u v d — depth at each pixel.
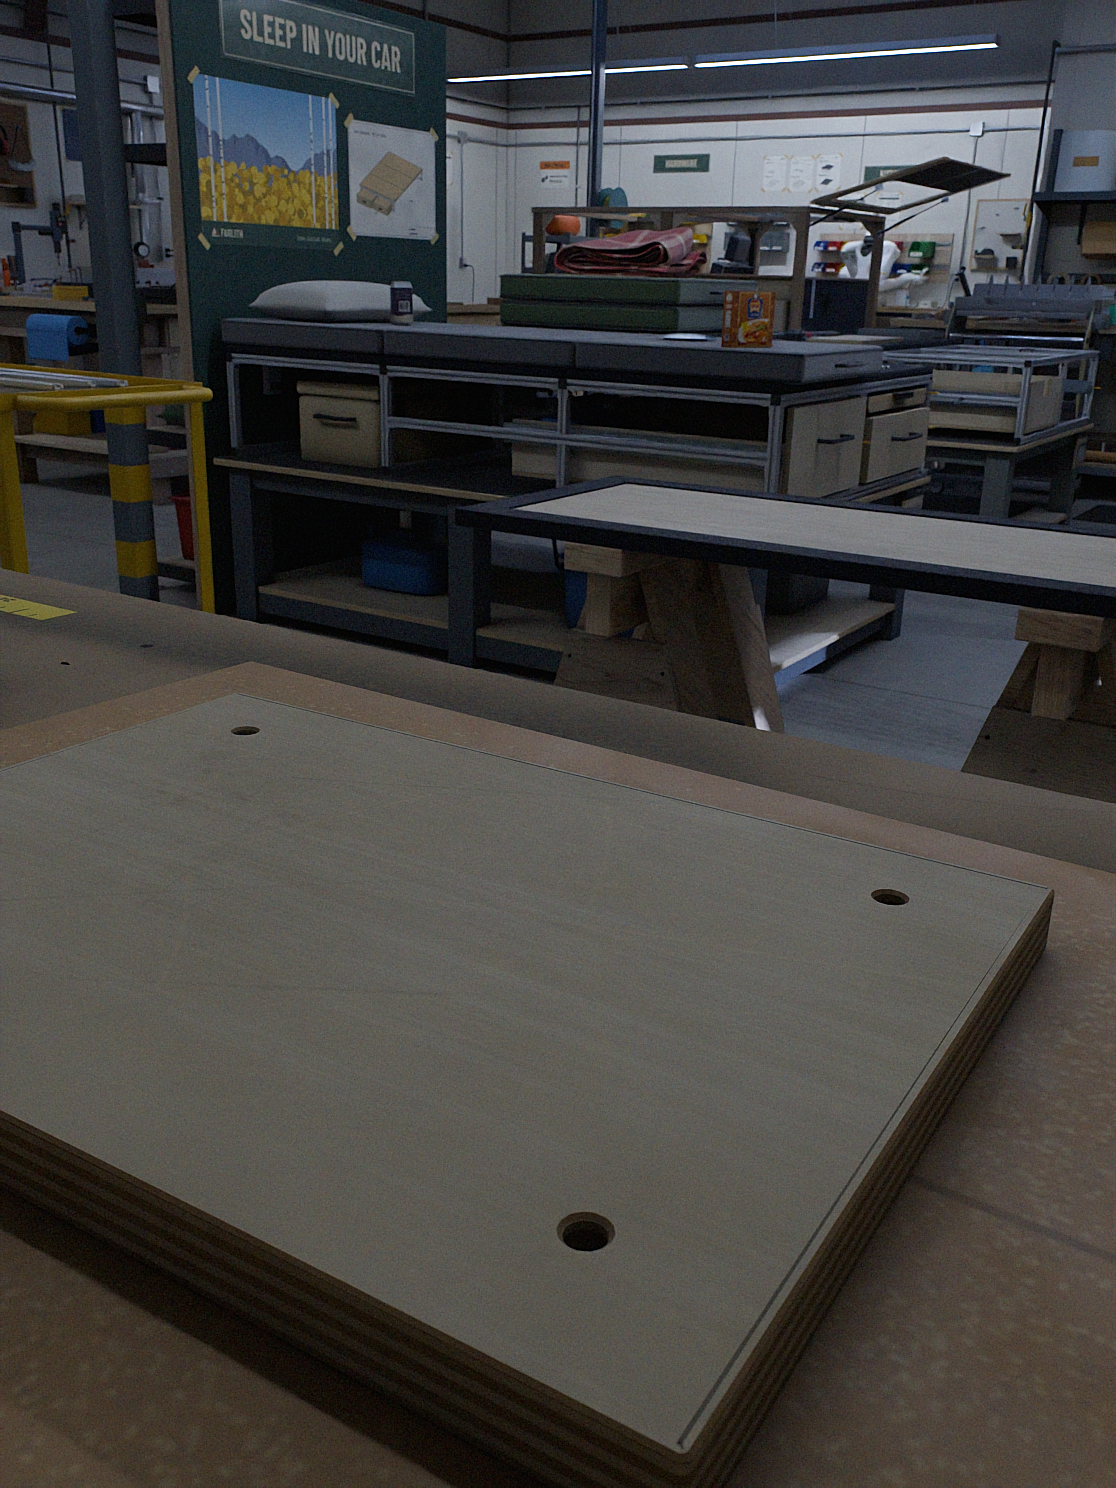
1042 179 7.691
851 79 11.663
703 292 3.970
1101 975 0.352
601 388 3.419
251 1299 0.226
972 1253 0.250
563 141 13.266
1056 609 1.480
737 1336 0.204
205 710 0.484
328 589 4.224
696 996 0.300
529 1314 0.207
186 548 4.698
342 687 0.577
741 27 12.055
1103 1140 0.284
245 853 0.367
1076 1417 0.215
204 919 0.329
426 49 4.657
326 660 0.630
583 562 1.787
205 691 0.566
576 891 0.349
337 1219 0.226
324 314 3.917
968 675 3.944
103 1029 0.281
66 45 9.327
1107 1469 0.206
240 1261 0.225
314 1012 0.289
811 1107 0.261
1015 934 0.333
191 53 3.847
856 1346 0.227
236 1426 0.208
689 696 1.881
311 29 4.202
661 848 0.377
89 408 2.292
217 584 4.321
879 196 11.779
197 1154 0.242
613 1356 0.200
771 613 4.082
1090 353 5.726
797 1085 0.268
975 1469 0.205
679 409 3.965
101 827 0.381
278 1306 0.222
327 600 4.092
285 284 4.054
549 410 4.155
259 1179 0.236
